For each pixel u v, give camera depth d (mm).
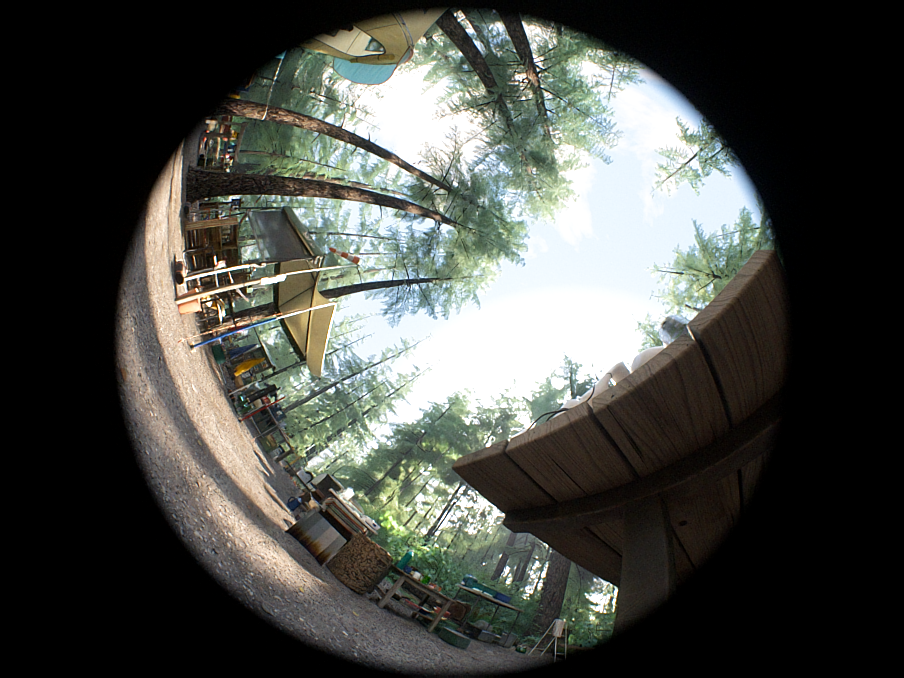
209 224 1603
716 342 116
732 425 111
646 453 190
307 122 2163
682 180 7009
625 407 195
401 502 19555
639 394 182
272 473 2625
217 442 865
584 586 5457
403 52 734
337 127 2738
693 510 148
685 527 157
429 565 4595
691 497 151
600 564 300
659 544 95
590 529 279
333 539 1187
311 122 2222
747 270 79
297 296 4345
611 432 212
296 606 252
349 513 3034
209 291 1122
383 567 1178
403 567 1354
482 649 694
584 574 6638
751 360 87
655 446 181
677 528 168
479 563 14719
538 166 7229
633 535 132
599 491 245
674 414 160
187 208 1116
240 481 861
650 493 165
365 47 827
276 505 1333
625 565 104
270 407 4754
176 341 724
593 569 321
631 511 165
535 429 301
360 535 1385
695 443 146
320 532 1187
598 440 225
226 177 1554
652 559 86
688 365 141
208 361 1829
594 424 224
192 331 1317
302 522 1110
